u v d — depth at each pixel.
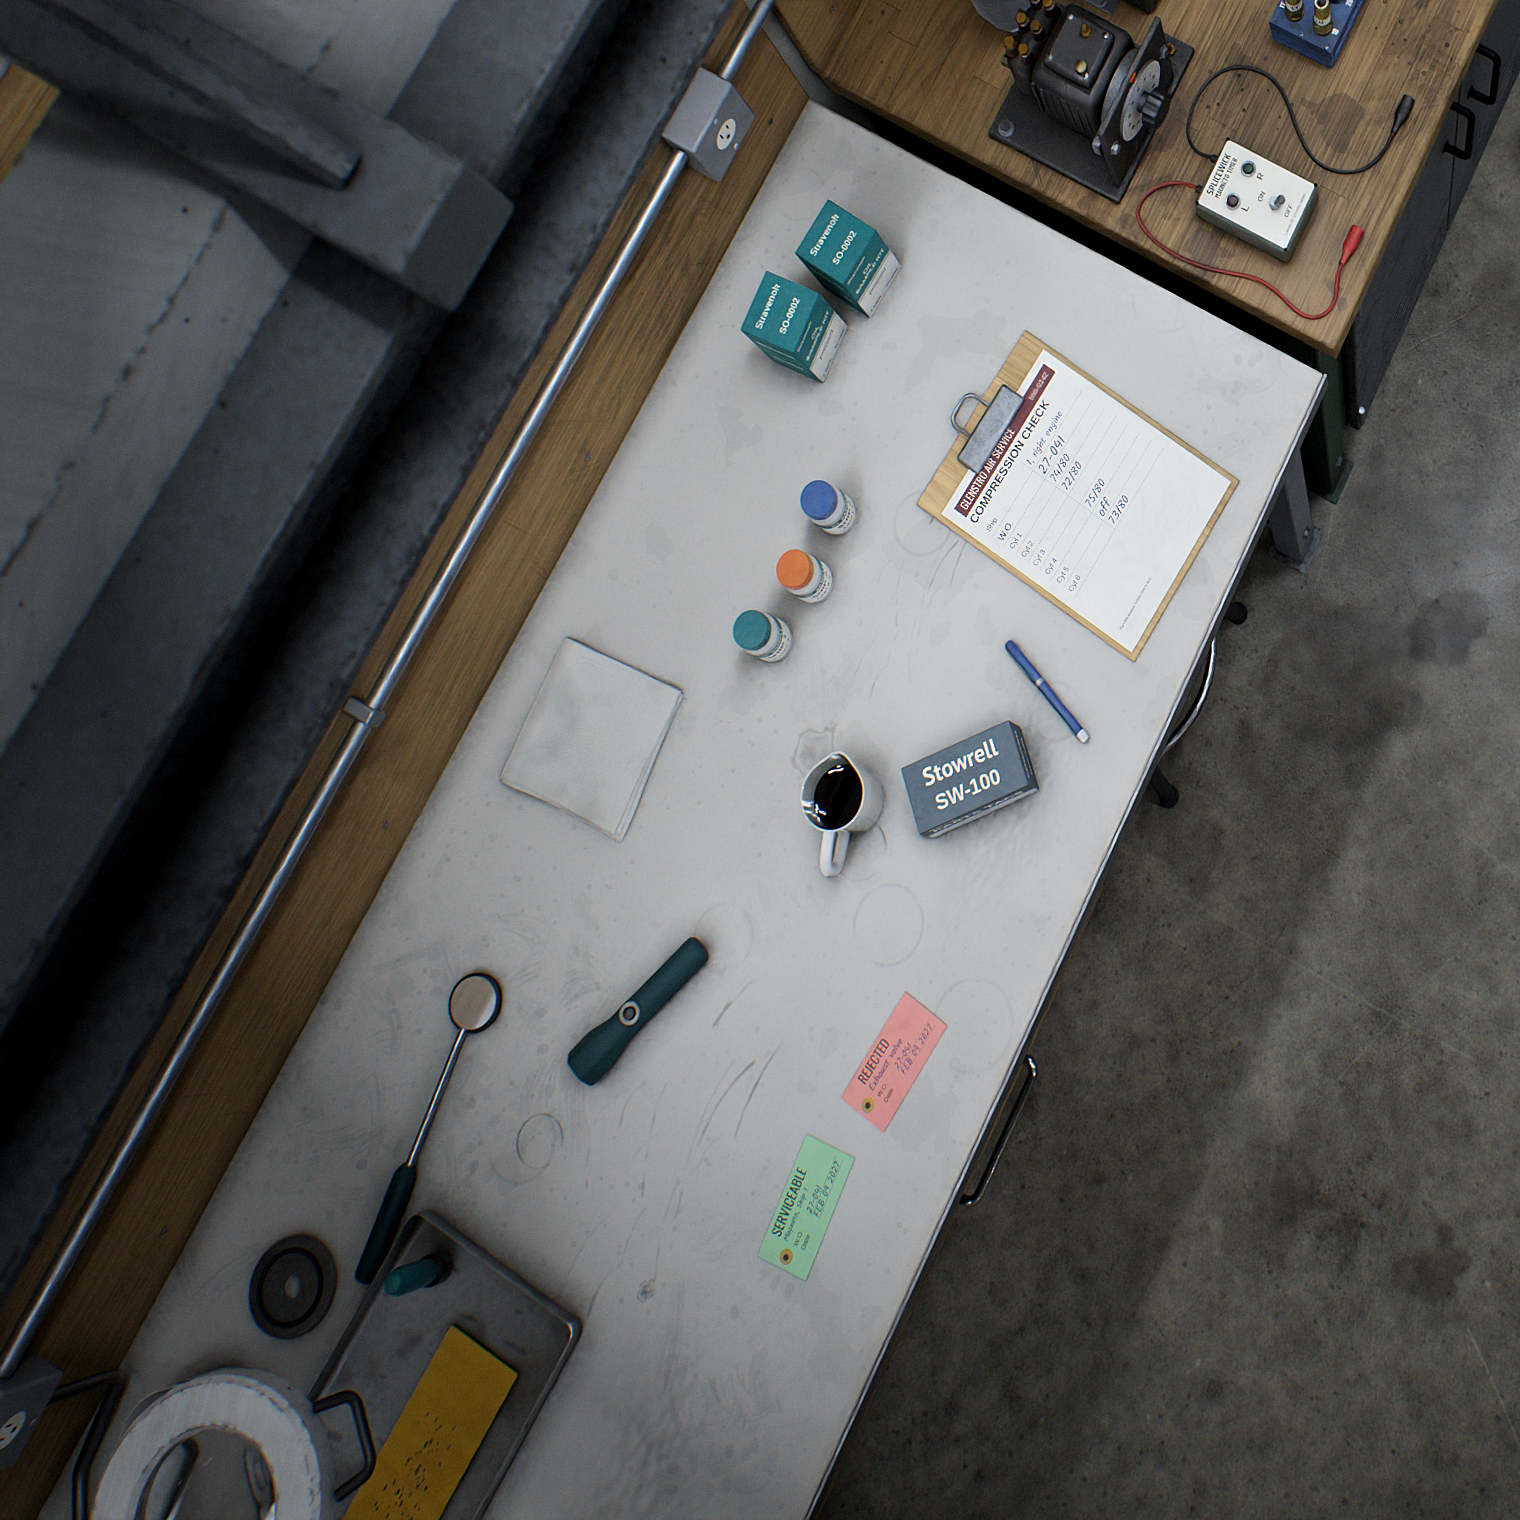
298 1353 1.976
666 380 2.238
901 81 2.333
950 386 2.235
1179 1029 2.928
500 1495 1.941
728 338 2.251
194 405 0.777
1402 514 3.130
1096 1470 2.775
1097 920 2.970
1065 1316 2.827
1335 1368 2.807
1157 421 2.223
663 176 2.026
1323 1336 2.818
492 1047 2.051
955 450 2.211
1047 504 2.193
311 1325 1.974
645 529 2.193
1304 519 2.911
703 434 2.221
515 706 2.143
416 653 1.975
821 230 2.157
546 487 2.094
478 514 1.935
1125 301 2.260
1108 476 2.201
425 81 0.818
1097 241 2.690
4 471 0.745
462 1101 2.037
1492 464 3.150
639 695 2.140
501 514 2.027
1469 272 3.235
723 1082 2.041
